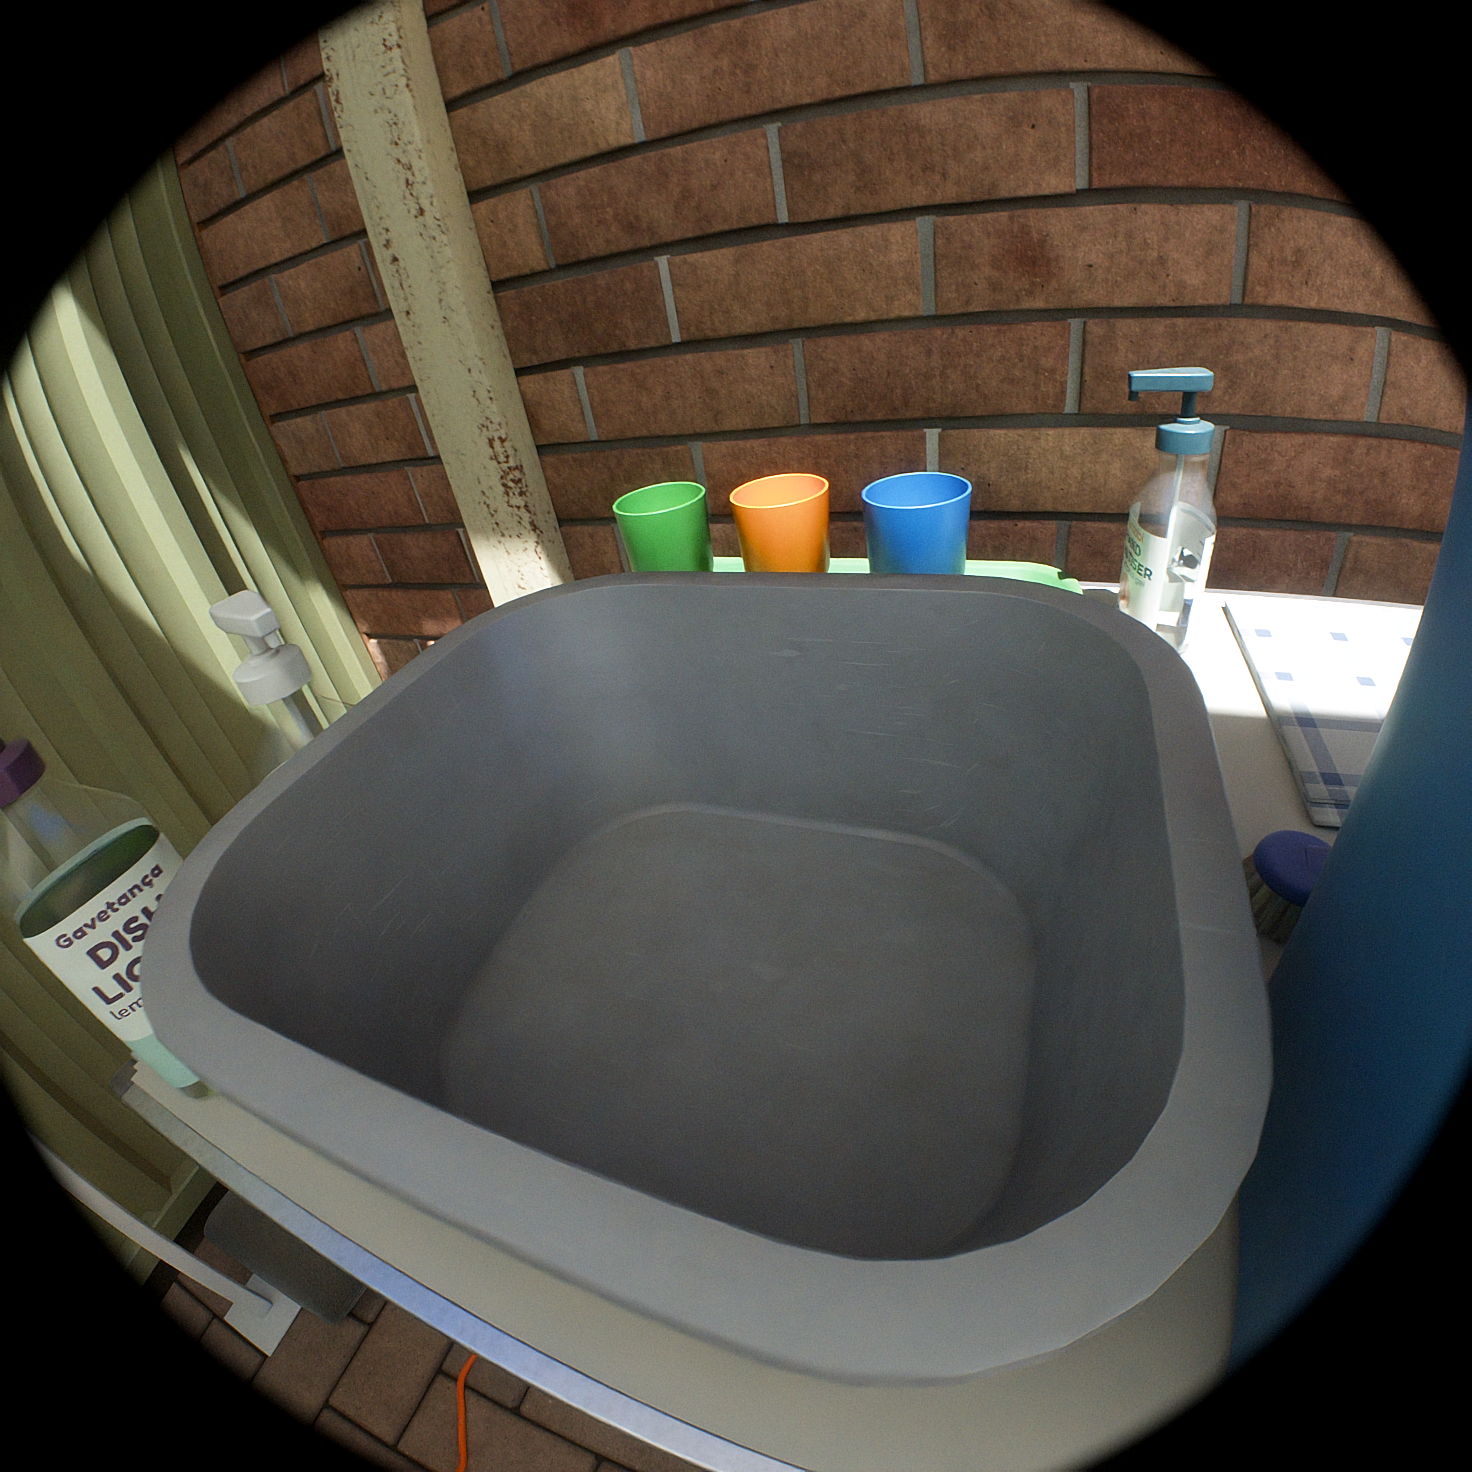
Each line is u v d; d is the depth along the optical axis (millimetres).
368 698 306
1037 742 300
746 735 378
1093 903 231
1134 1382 175
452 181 610
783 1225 230
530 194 618
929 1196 230
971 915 323
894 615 317
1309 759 359
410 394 801
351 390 821
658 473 746
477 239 653
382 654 1109
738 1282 112
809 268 578
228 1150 279
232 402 864
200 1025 172
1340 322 459
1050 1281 104
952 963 304
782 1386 194
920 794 354
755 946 328
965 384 592
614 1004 314
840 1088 268
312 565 1003
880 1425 181
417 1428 670
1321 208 416
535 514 790
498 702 356
